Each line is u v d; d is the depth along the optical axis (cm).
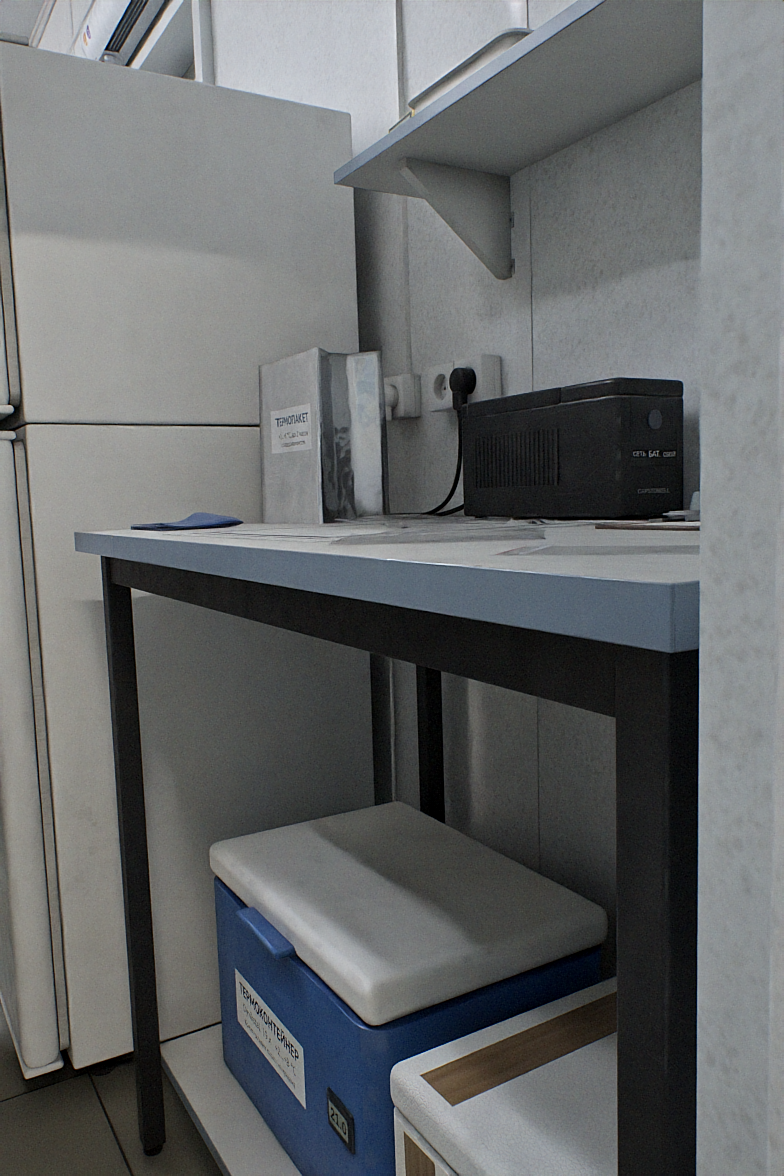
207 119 135.7
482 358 125.9
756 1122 28.3
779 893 18.3
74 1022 136.4
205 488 140.1
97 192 128.7
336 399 118.6
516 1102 72.8
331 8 160.2
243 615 76.4
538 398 101.9
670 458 95.8
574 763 121.4
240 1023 114.0
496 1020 90.6
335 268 148.2
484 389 126.4
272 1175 101.2
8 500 126.2
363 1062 85.1
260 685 147.3
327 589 55.5
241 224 139.6
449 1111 72.0
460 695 143.4
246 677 146.0
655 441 94.5
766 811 27.0
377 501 120.9
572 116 103.6
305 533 84.0
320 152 145.3
